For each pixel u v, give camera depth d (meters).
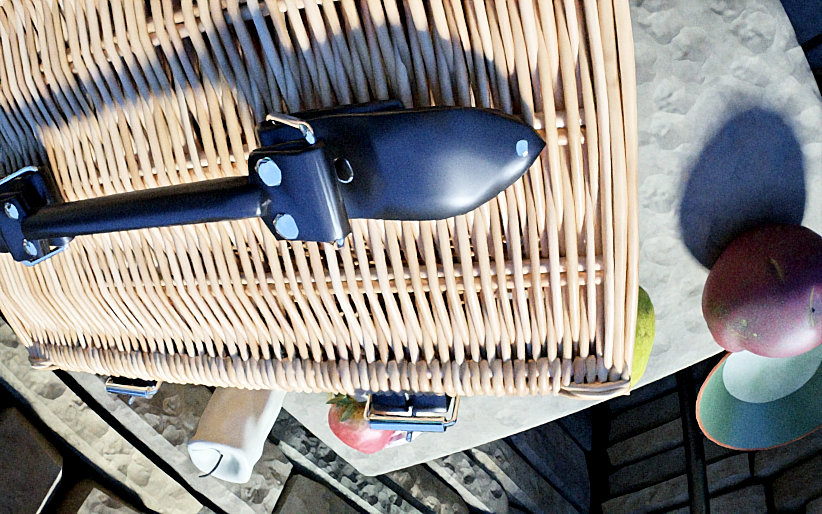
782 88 0.253
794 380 0.574
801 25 0.860
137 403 0.401
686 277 0.331
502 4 0.143
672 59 0.262
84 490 0.356
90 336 0.270
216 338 0.244
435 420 0.224
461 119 0.150
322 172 0.152
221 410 0.353
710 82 0.264
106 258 0.238
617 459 0.994
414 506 0.614
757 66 0.251
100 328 0.262
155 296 0.233
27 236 0.190
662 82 0.271
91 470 0.376
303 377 0.239
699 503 0.544
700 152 0.286
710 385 0.568
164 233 0.215
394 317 0.211
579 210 0.175
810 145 0.265
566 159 0.170
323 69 0.167
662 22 0.253
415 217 0.167
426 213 0.165
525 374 0.213
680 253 0.323
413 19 0.151
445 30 0.152
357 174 0.166
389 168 0.159
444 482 0.678
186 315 0.236
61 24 0.173
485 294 0.196
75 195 0.213
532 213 0.180
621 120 0.152
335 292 0.208
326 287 0.209
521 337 0.209
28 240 0.192
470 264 0.192
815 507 0.629
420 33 0.153
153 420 0.405
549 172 0.173
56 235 0.185
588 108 0.154
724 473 0.797
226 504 0.424
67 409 0.361
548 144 0.162
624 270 0.178
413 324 0.213
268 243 0.206
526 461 0.846
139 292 0.232
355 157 0.163
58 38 0.173
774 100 0.258
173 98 0.181
